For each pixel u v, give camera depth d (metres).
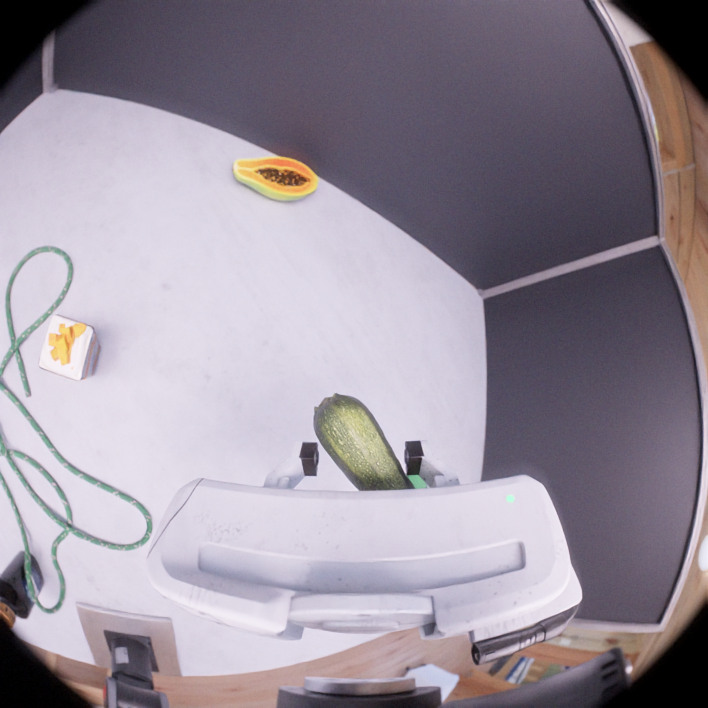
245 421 0.373
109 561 0.199
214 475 0.329
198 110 0.347
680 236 0.770
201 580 0.072
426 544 0.094
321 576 0.085
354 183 0.548
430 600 0.070
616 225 0.427
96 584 0.169
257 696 0.631
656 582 0.170
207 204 0.381
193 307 0.353
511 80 0.238
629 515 0.330
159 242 0.328
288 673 0.805
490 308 0.872
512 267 0.730
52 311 0.215
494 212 0.548
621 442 0.420
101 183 0.263
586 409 0.528
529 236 0.588
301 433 0.422
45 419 0.195
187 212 0.358
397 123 0.385
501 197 0.499
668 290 0.360
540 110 0.270
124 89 0.241
